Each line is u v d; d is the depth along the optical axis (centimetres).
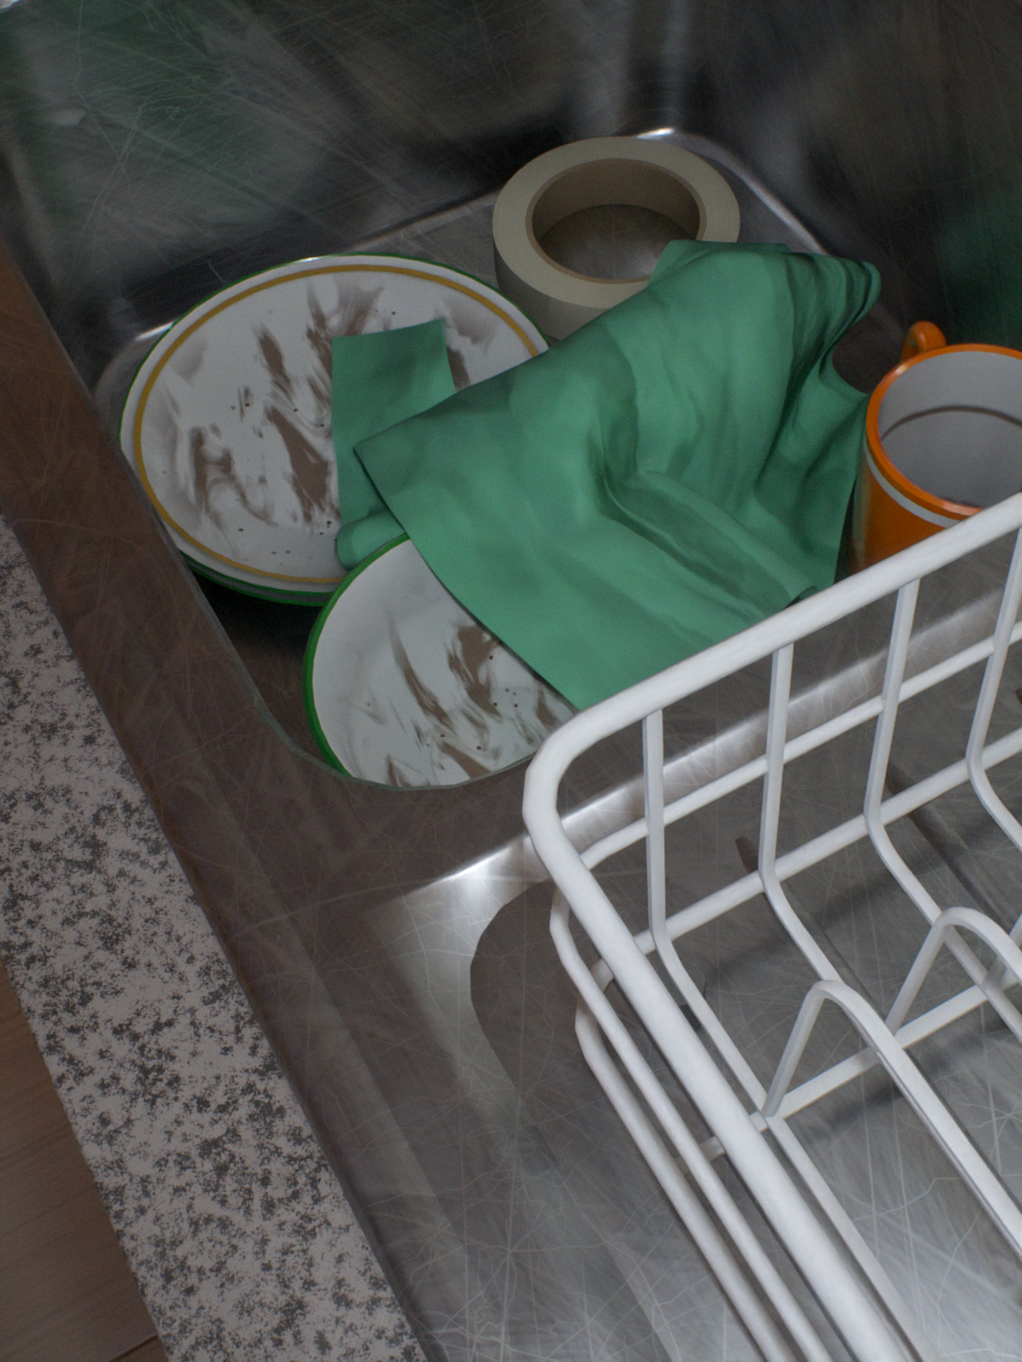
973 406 65.2
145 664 47.2
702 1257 38.5
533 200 78.0
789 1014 41.5
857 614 47.0
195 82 70.1
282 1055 40.9
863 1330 25.5
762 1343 35.0
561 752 31.1
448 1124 39.8
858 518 64.2
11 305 55.1
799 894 43.2
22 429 52.1
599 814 44.2
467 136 78.9
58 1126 133.4
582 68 79.4
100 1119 40.5
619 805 44.3
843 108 73.3
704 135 83.0
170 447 71.8
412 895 43.0
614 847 35.6
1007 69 63.3
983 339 71.1
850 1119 40.1
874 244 75.3
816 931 42.4
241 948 42.3
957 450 67.3
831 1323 37.5
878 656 46.3
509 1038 41.5
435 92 76.3
